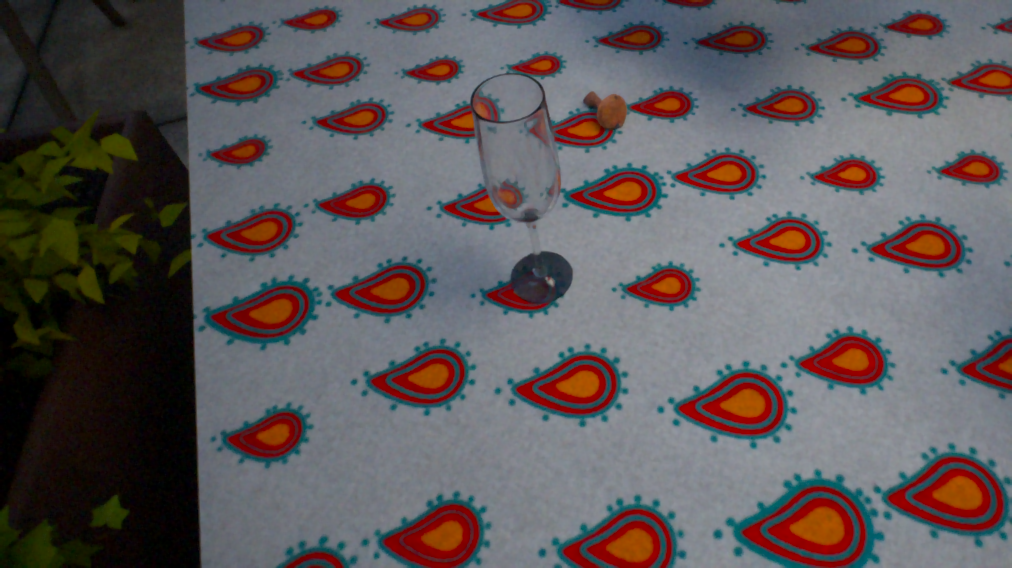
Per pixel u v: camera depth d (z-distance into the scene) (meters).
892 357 0.578
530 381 0.577
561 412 0.559
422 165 0.743
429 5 0.935
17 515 0.804
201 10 0.950
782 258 0.647
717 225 0.675
